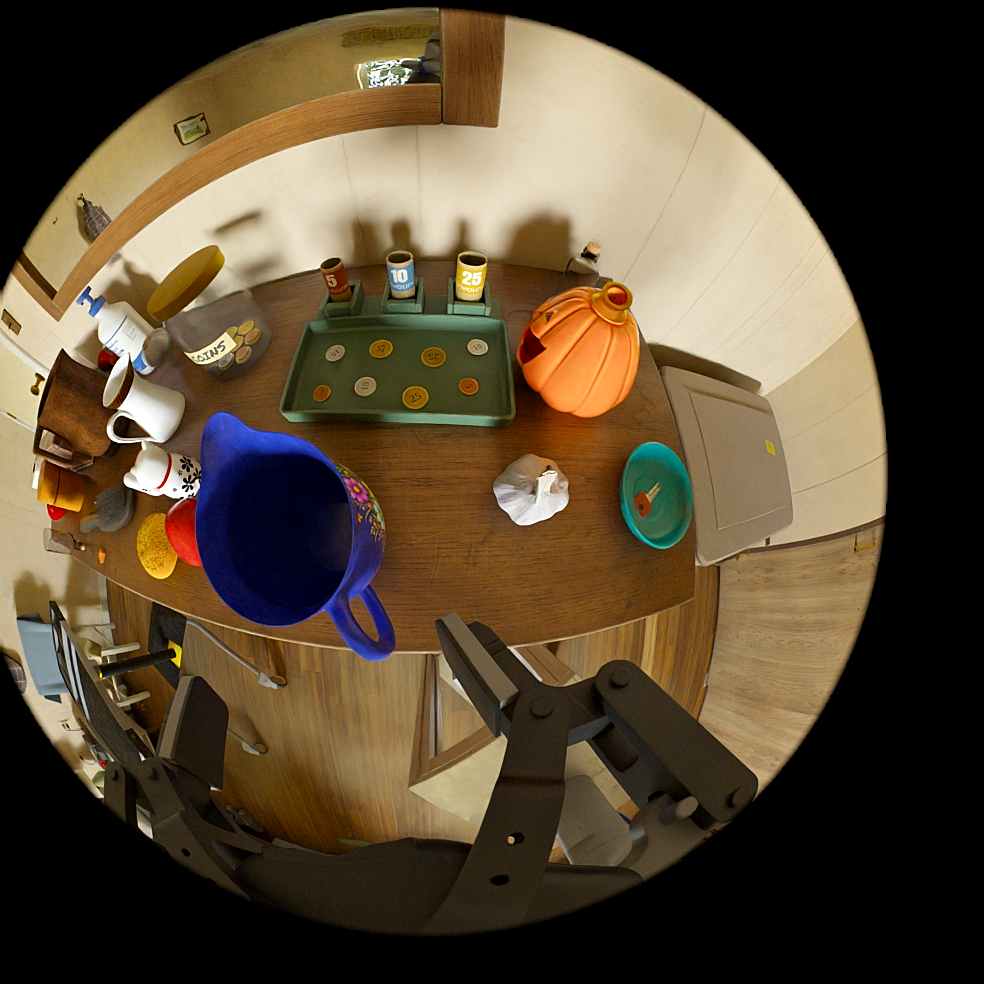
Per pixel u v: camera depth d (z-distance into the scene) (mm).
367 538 148
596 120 84
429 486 245
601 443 251
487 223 270
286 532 216
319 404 264
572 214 232
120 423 257
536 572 224
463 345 277
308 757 776
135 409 207
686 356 460
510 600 219
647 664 843
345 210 244
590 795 167
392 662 917
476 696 59
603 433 254
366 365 273
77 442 183
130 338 227
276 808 626
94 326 241
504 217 258
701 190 98
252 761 736
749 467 354
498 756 251
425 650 211
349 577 137
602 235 251
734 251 152
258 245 265
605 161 137
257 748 725
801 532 310
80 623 606
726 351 388
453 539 234
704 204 116
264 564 179
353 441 257
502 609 218
